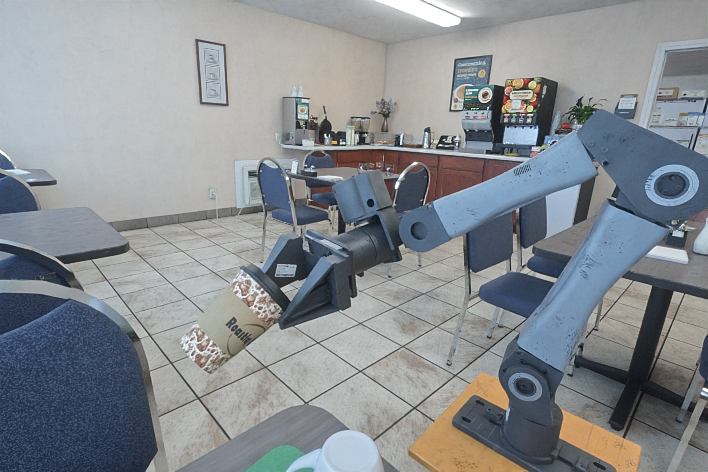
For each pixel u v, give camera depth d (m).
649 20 3.718
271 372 1.809
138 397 0.672
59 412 0.588
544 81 4.076
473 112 4.656
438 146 5.484
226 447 0.487
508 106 4.336
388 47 6.052
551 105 4.362
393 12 4.437
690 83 7.836
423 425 1.519
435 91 5.569
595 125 0.352
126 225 3.997
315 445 0.495
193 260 3.225
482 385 0.618
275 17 4.644
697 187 0.324
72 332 0.598
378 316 2.388
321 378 1.777
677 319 2.507
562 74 4.340
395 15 4.550
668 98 5.797
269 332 2.153
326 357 1.941
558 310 0.415
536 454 0.463
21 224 1.442
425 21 4.749
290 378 1.768
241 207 4.885
